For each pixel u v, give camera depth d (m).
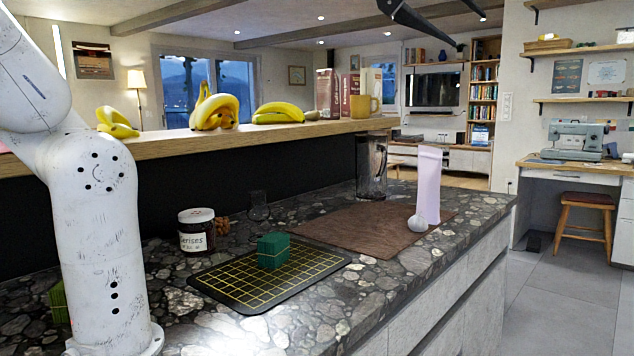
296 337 0.556
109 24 4.821
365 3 4.031
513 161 3.572
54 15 4.279
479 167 5.668
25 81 0.390
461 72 6.063
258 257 0.788
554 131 2.968
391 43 6.773
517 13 3.345
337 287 0.702
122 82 5.149
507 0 3.378
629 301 2.284
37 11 4.082
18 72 0.385
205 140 0.890
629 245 2.608
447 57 6.168
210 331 0.575
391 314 0.723
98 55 4.871
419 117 6.663
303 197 1.359
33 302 0.671
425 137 6.653
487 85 5.834
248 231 1.015
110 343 0.482
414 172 6.391
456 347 1.036
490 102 5.848
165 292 0.696
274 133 1.056
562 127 2.941
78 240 0.448
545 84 3.298
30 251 0.780
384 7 0.563
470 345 1.140
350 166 1.625
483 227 1.047
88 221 0.445
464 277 1.017
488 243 1.161
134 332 0.501
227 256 0.853
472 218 1.084
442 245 0.891
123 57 5.121
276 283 0.717
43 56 0.415
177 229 1.031
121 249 0.475
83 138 0.436
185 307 0.644
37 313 0.635
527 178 3.250
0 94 0.382
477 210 1.160
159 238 0.976
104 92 4.992
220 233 0.965
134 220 0.494
